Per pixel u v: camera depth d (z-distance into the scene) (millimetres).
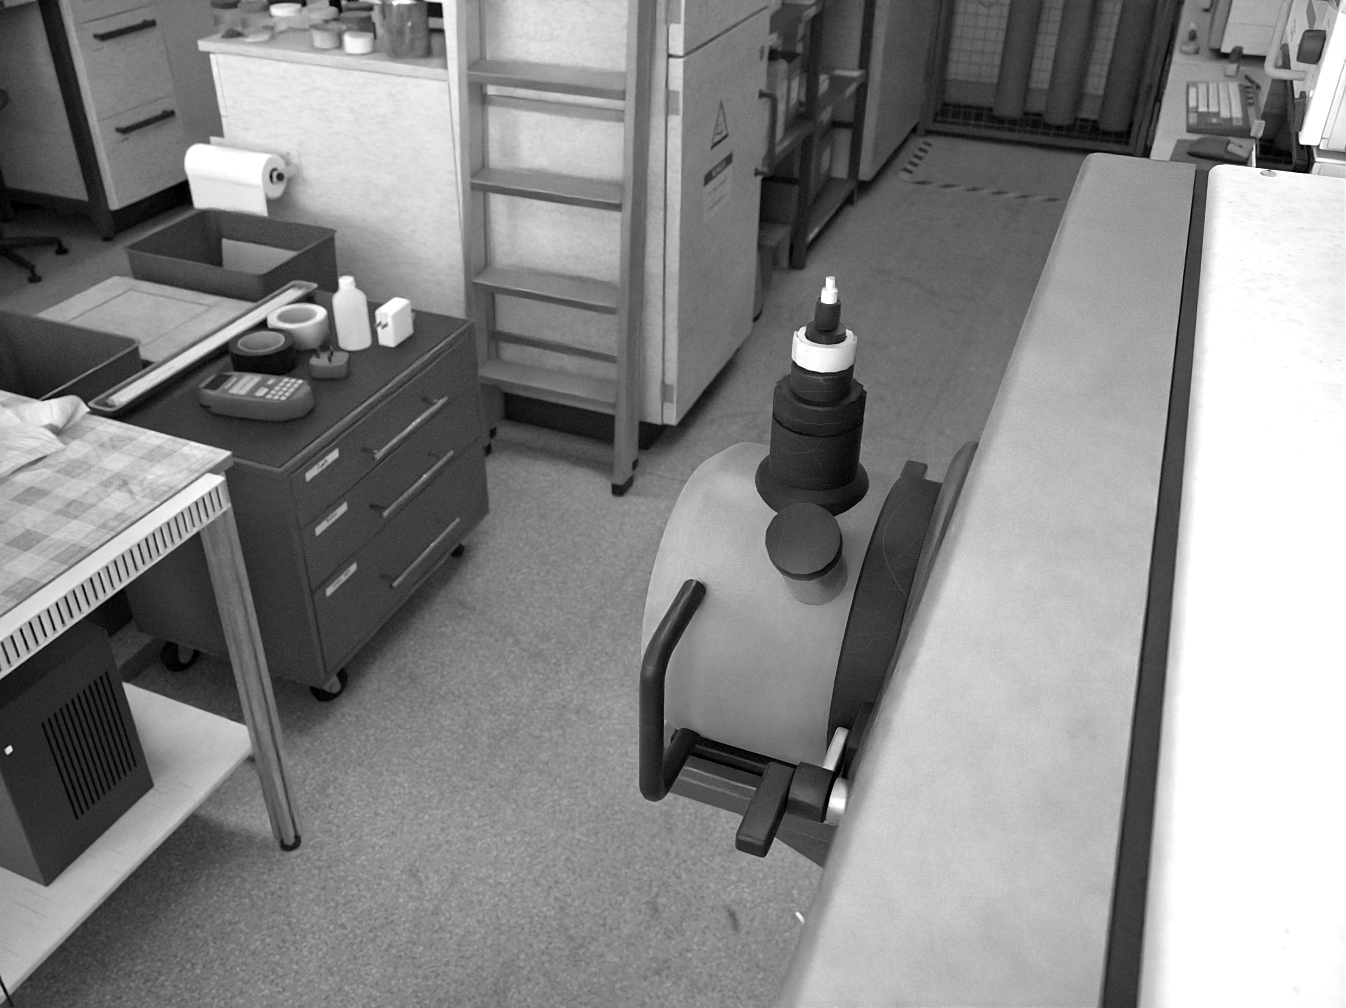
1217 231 550
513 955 1830
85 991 1772
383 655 2405
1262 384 423
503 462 3024
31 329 2418
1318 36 767
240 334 2213
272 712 1844
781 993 221
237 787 2109
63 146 4132
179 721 1919
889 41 4396
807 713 626
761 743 660
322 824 2041
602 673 2366
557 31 2586
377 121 2852
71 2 3826
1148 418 396
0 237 4004
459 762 2163
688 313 2897
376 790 2106
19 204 4493
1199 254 538
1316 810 259
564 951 1836
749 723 648
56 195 4253
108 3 3959
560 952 1835
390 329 2261
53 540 1436
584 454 3059
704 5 2559
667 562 647
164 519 1480
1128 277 495
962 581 321
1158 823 260
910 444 3115
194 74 4377
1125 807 266
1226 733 278
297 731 2225
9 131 4193
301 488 1974
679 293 2806
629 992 1779
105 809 1717
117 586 1430
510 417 3192
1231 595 322
